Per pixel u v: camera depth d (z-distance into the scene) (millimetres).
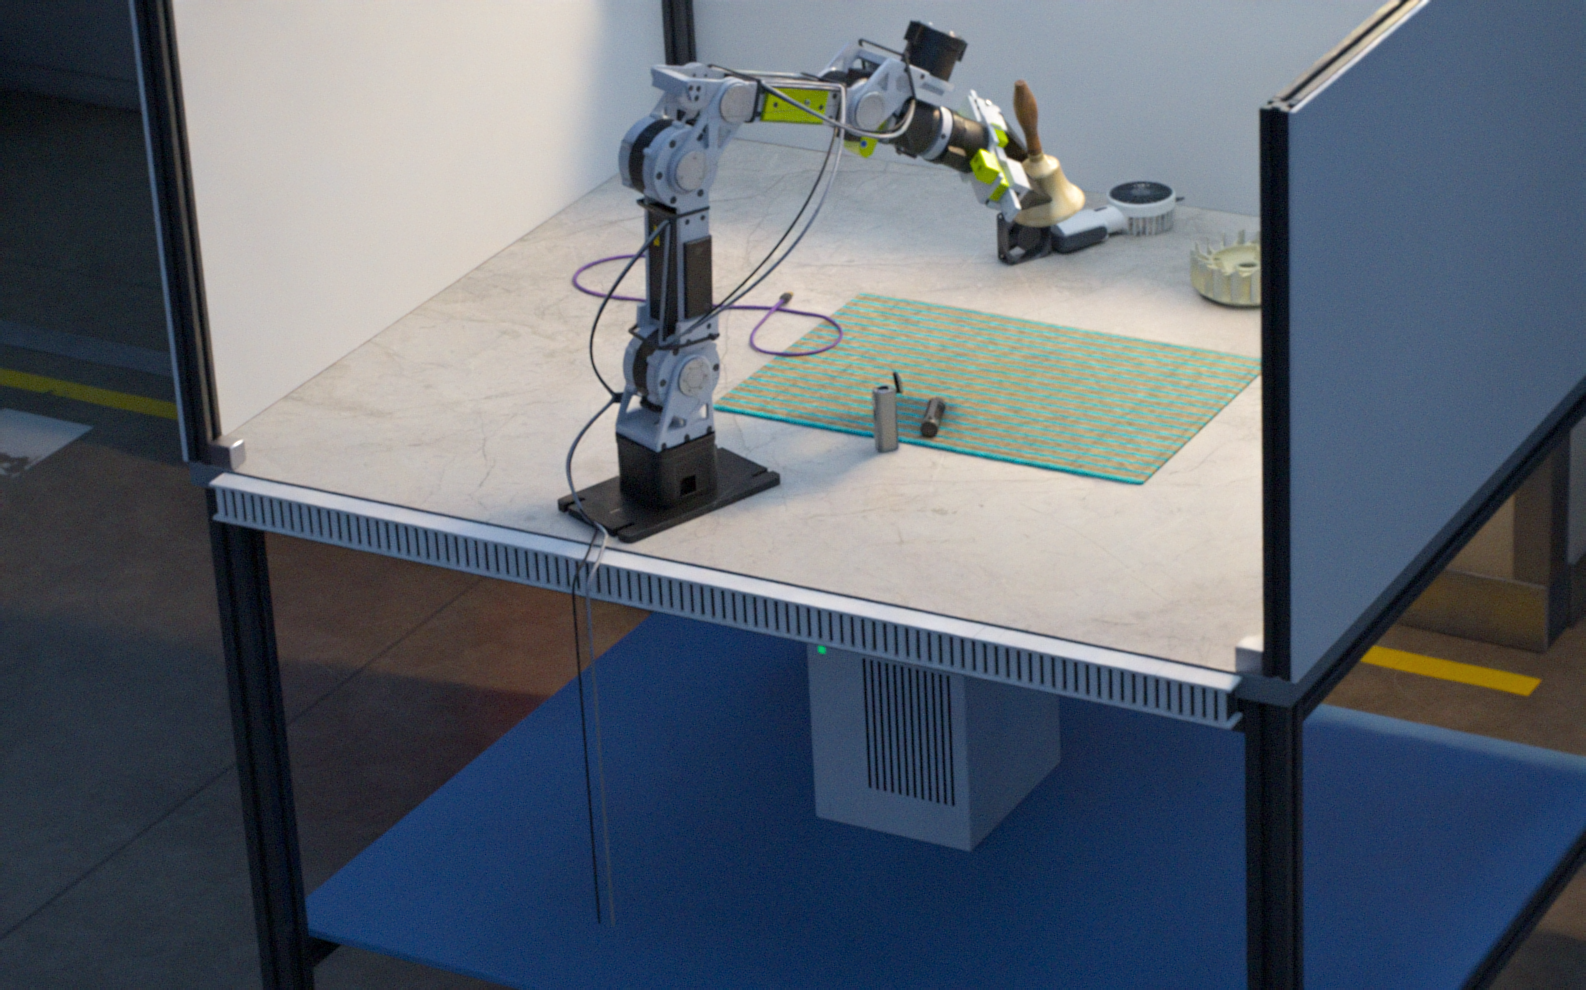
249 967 5775
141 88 4918
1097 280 5413
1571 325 5020
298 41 5152
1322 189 4322
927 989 5185
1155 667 4541
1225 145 5541
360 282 5346
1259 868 4612
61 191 8222
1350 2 5379
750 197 5713
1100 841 5459
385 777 6198
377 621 6618
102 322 7670
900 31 5706
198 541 6892
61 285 7826
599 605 6621
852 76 4906
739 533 4861
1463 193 4654
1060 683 4591
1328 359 4411
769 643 5968
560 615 6600
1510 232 4797
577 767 5699
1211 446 4984
